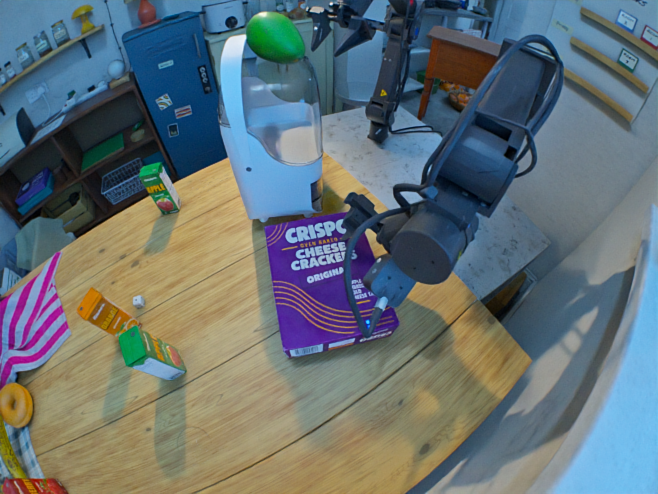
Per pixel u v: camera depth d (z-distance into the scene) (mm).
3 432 200
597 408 129
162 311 430
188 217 552
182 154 1465
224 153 1644
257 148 363
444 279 231
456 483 258
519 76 237
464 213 227
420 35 2150
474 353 385
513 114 216
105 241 519
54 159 1162
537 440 211
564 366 303
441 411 338
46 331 383
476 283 550
